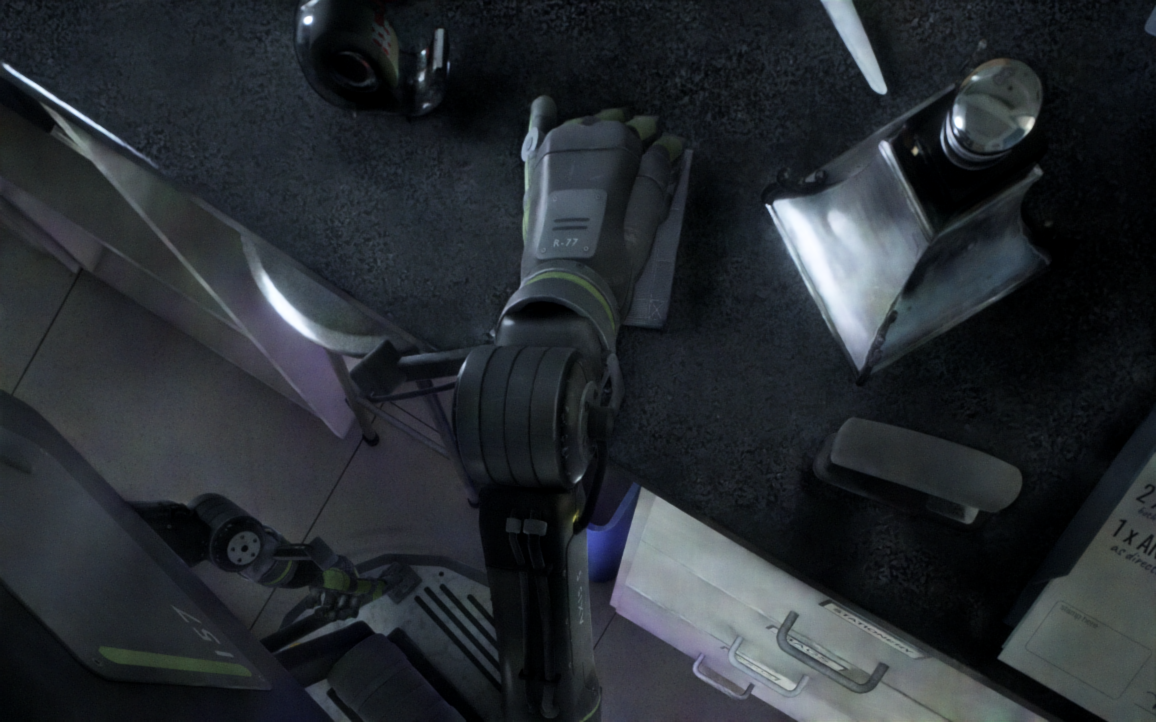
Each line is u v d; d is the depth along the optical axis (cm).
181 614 37.2
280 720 37.4
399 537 154.1
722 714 151.6
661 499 65.7
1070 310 56.4
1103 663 55.0
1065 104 56.2
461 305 58.4
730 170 57.3
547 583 43.8
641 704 152.3
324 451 154.6
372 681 117.7
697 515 58.8
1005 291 56.2
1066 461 56.5
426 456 153.6
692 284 57.5
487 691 128.7
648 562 90.0
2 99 77.7
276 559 87.5
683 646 134.5
